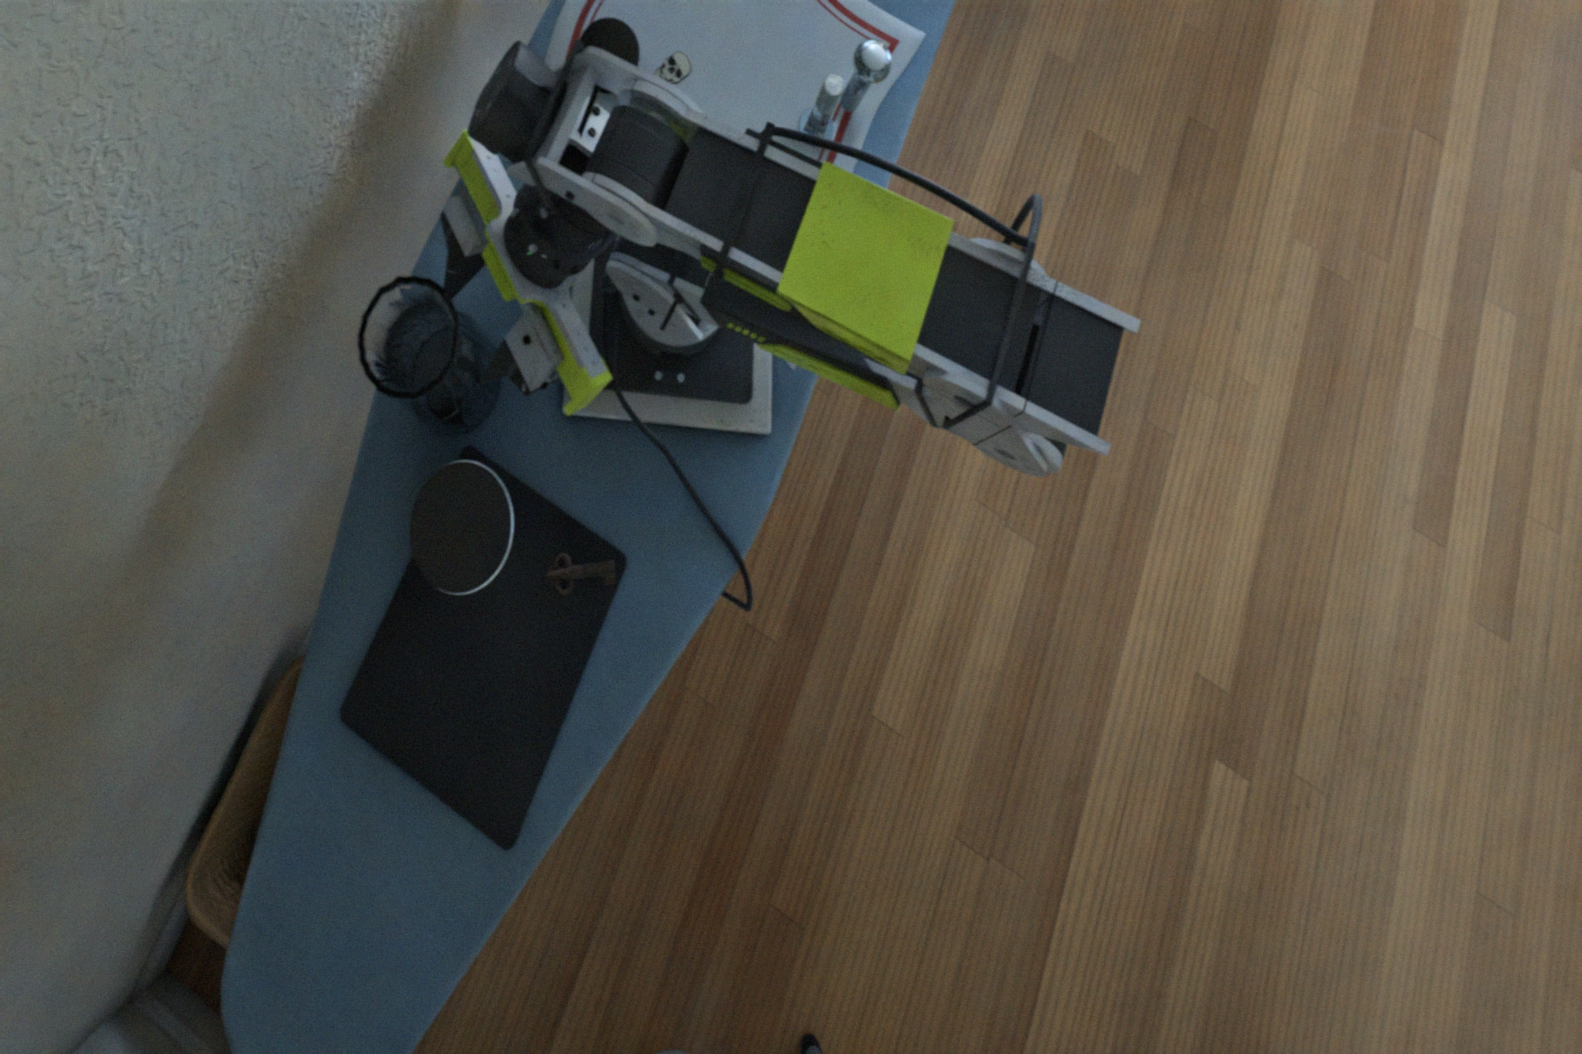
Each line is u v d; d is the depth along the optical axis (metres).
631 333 0.782
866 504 1.591
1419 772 1.471
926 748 1.480
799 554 1.567
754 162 0.521
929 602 1.544
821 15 0.903
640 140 0.535
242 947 0.674
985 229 1.739
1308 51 1.852
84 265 0.596
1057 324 0.468
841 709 1.496
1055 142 1.792
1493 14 1.878
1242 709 1.497
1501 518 1.587
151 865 1.183
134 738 0.972
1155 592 1.550
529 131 0.580
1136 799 1.459
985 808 1.455
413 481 0.772
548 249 0.618
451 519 0.727
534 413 0.789
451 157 0.698
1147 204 1.755
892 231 0.497
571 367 0.636
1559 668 1.517
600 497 0.768
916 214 0.498
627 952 1.397
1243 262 1.721
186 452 0.831
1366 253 1.727
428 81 1.034
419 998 0.665
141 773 1.029
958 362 0.470
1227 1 1.885
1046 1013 1.376
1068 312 0.469
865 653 1.521
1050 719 1.493
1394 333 1.682
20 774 0.775
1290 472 1.609
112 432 0.704
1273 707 1.499
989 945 1.401
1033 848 1.439
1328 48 1.854
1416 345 1.675
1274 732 1.488
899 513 1.587
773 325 0.584
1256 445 1.622
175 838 1.233
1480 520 1.585
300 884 0.686
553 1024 1.370
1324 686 1.508
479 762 0.707
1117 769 1.472
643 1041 1.364
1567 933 1.407
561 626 0.736
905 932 1.405
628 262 0.655
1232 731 1.488
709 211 0.522
